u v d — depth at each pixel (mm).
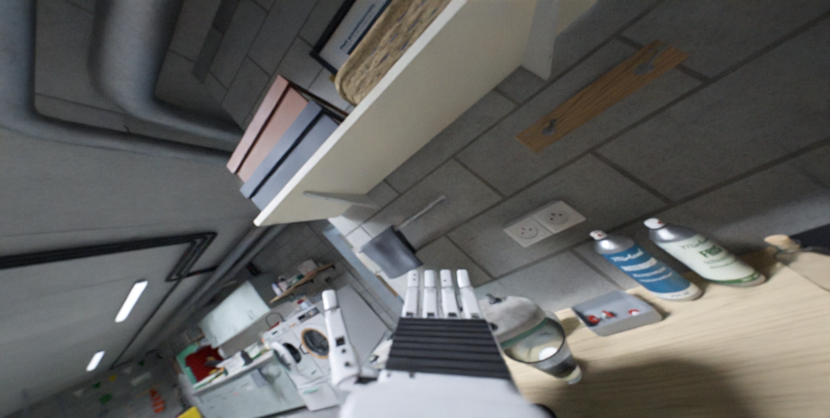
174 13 648
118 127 981
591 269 435
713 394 218
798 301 251
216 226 2123
